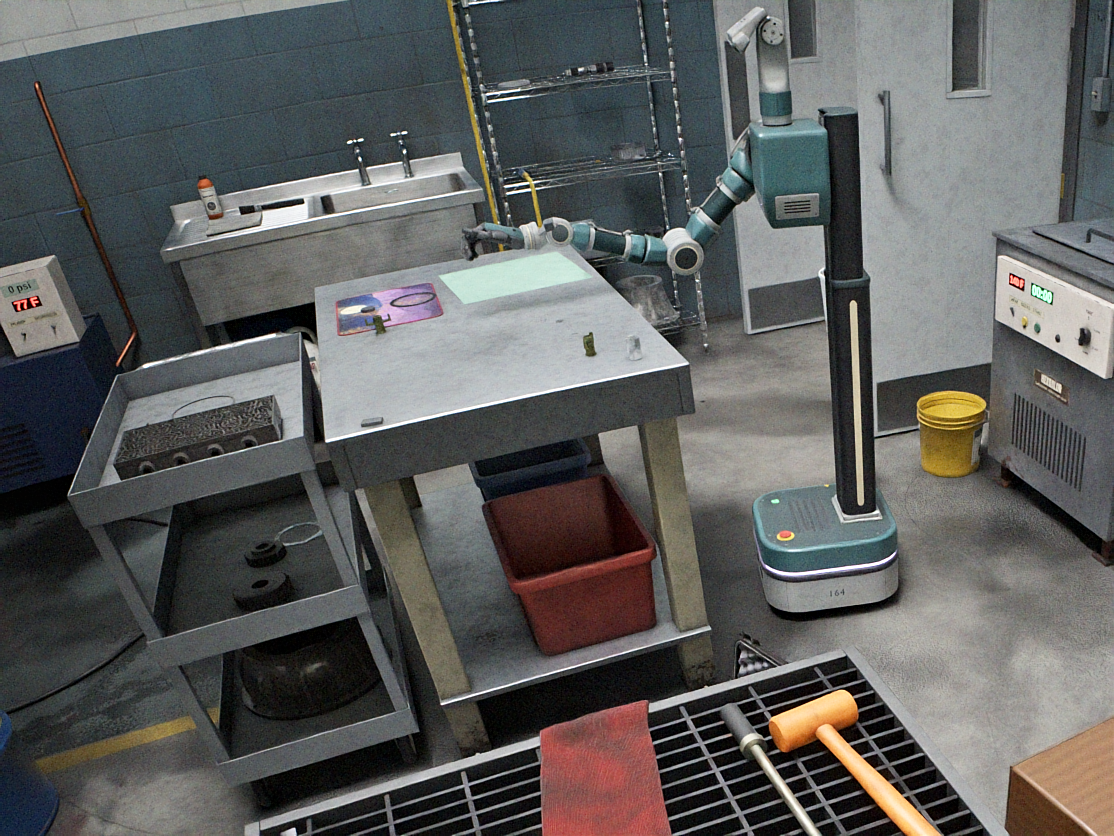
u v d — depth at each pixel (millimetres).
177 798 2479
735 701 1443
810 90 4282
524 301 2522
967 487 3599
